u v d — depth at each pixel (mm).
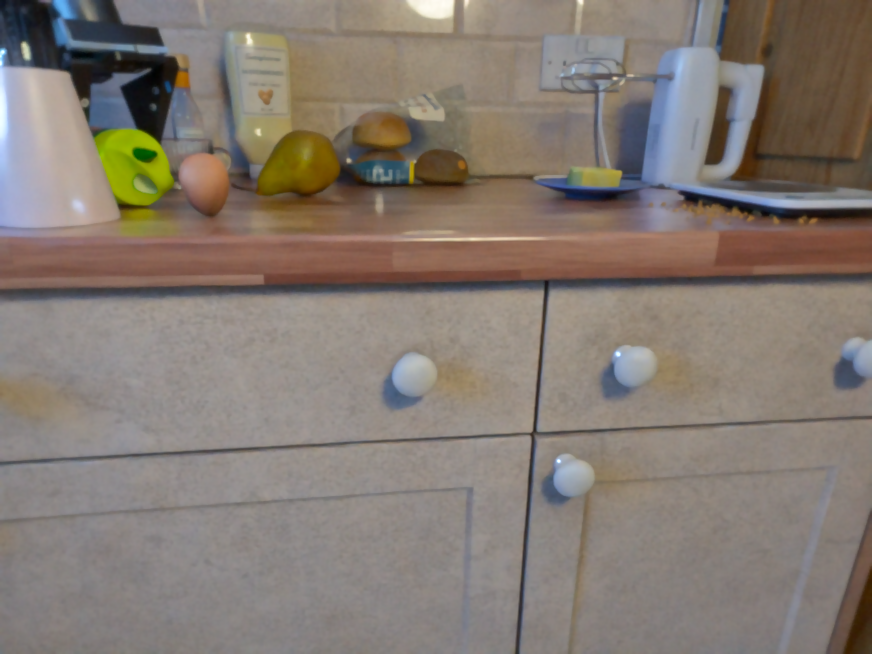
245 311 476
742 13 948
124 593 562
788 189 643
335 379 507
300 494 543
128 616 572
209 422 506
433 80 962
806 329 550
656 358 507
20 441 491
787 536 645
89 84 506
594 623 651
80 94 504
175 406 497
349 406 518
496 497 573
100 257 429
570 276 480
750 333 544
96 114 918
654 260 485
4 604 550
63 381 477
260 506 548
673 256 486
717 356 548
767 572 660
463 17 936
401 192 759
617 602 645
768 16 897
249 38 831
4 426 484
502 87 979
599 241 473
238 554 564
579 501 583
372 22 921
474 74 967
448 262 463
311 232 458
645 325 527
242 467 526
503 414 541
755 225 520
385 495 562
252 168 905
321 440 526
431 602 615
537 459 558
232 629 594
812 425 589
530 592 615
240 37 828
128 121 927
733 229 497
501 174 1024
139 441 504
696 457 584
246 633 598
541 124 1008
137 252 431
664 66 833
